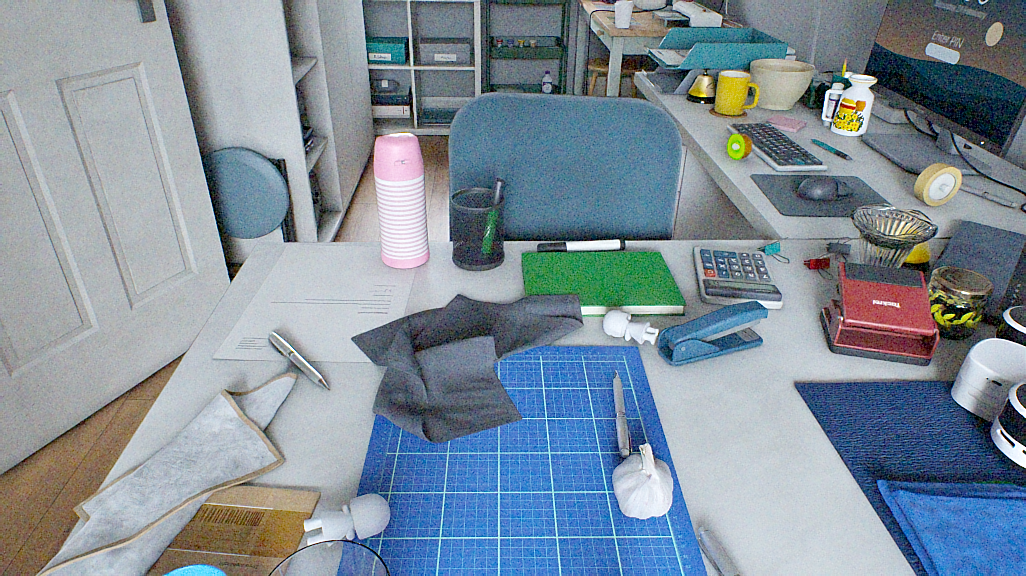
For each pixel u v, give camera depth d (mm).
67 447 1659
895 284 817
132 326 1806
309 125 2519
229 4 1887
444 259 1002
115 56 1593
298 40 2361
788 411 717
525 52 3633
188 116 1819
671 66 1850
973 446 669
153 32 1669
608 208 1142
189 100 2018
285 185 2113
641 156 1089
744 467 645
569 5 3558
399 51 3663
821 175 1227
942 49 1340
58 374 1642
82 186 1591
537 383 745
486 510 590
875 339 813
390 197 915
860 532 581
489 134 1099
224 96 2017
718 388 748
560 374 760
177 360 1973
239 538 559
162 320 1892
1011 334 750
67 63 1495
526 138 1095
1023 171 1381
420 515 584
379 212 943
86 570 527
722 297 896
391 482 616
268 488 606
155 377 1903
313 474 627
